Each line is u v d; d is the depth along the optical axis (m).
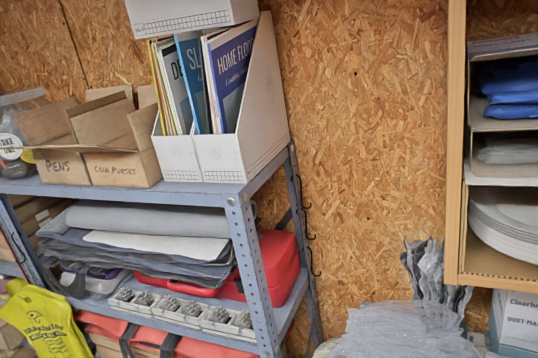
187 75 0.678
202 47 0.638
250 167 0.718
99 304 1.061
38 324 1.125
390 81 0.772
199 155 0.725
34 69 1.186
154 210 0.928
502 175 0.503
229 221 0.701
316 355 0.789
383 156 0.845
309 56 0.817
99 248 0.990
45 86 1.199
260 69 0.750
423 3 0.689
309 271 1.028
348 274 1.028
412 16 0.705
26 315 1.123
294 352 1.261
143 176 0.761
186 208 0.897
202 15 0.664
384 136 0.825
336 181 0.920
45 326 1.123
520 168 0.512
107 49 1.033
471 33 0.678
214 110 0.669
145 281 1.105
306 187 0.963
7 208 1.064
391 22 0.724
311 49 0.809
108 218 0.962
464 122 0.614
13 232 1.065
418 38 0.717
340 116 0.846
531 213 0.599
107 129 0.870
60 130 0.960
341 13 0.754
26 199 1.217
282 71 0.856
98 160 0.796
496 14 0.651
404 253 0.822
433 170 0.814
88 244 0.992
